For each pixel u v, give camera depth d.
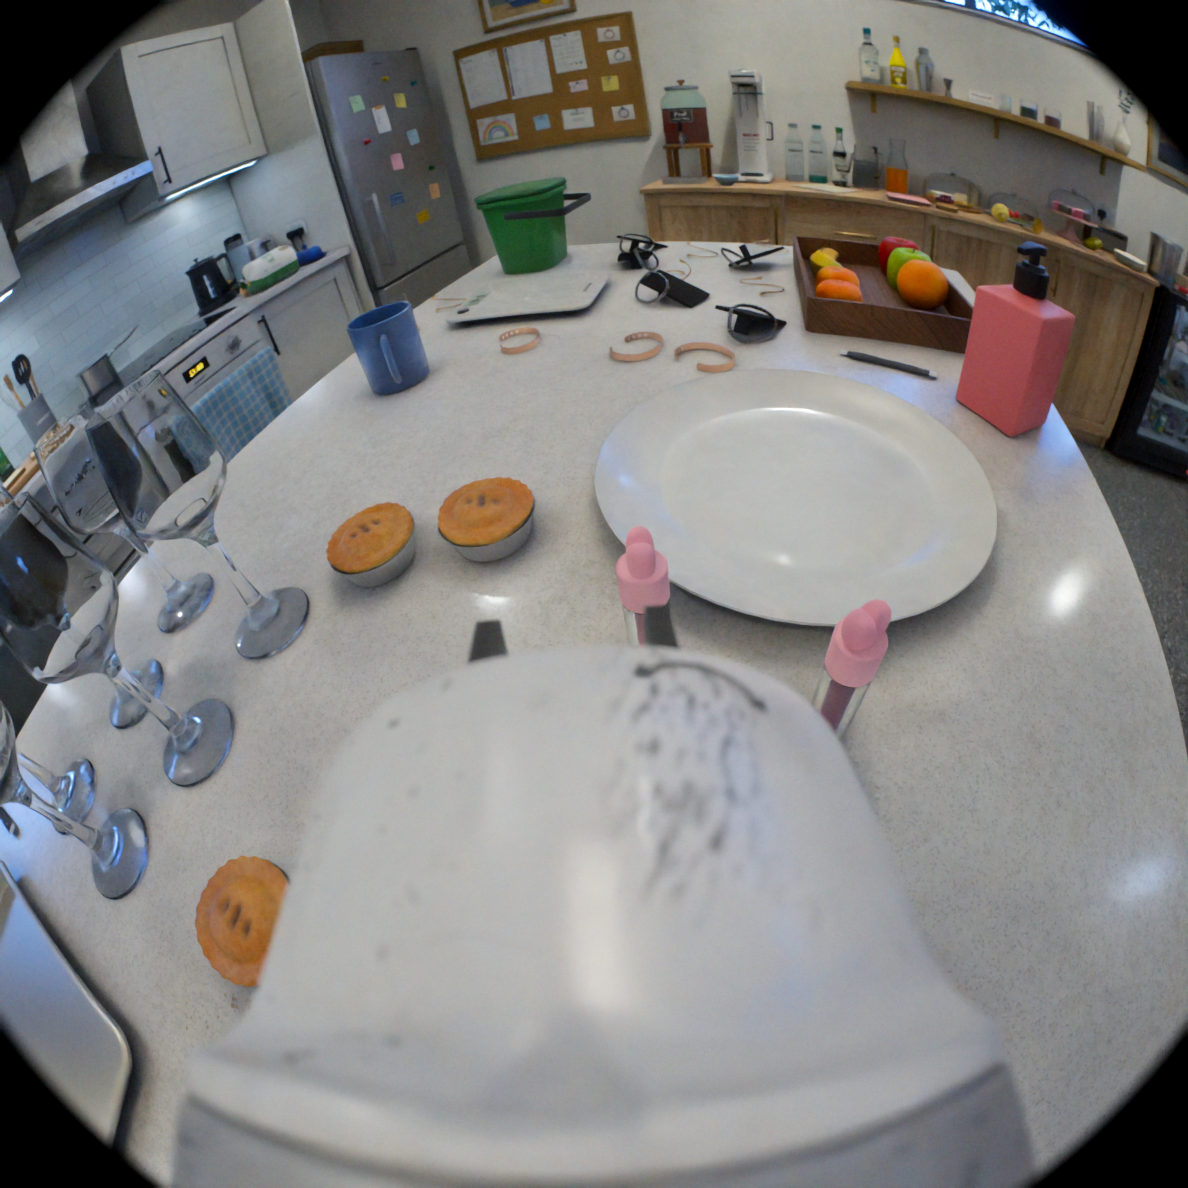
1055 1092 0.107
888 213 1.498
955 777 0.232
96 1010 0.159
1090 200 1.241
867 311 0.532
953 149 1.430
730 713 0.055
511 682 0.059
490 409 0.534
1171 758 0.193
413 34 1.609
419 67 1.604
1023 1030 0.138
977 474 0.345
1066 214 1.217
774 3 1.204
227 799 0.278
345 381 0.672
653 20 1.418
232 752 0.302
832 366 0.514
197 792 0.283
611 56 1.598
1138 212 1.120
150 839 0.260
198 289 1.544
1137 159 0.932
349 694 0.322
